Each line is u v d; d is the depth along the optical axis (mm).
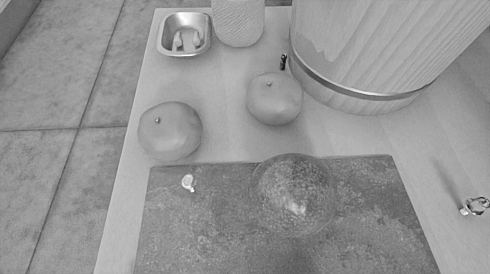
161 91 356
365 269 239
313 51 301
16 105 1342
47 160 1174
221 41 410
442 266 244
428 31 225
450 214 272
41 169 1149
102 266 237
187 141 270
